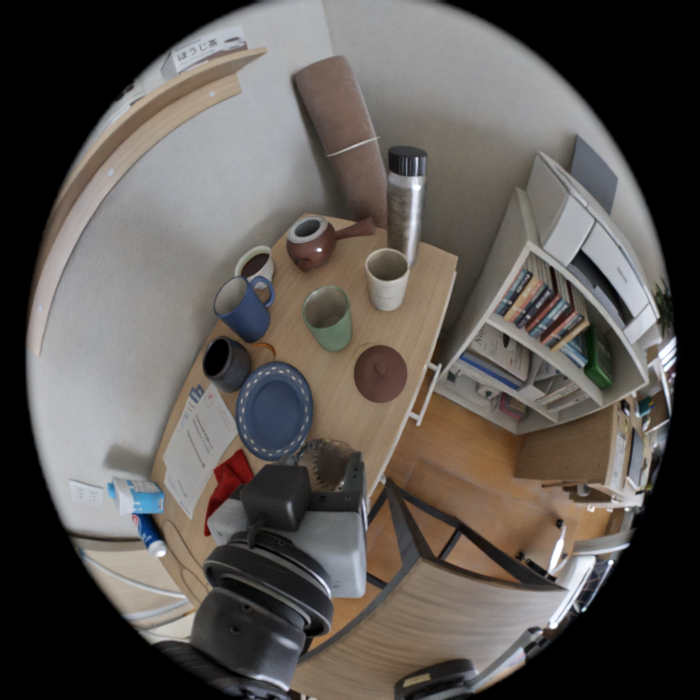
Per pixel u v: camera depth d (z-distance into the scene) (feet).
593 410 1.135
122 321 0.646
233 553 0.175
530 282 1.096
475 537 1.793
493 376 2.296
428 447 3.308
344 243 1.425
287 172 1.345
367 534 2.867
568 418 1.635
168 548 0.693
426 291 1.181
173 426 1.067
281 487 0.299
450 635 0.334
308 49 0.523
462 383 3.337
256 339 1.187
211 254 1.126
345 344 1.044
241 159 0.933
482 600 0.404
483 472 2.940
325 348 1.042
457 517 2.724
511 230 1.171
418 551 0.679
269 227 1.499
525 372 1.951
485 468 2.959
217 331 1.296
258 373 1.059
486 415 3.271
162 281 0.851
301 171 1.466
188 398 1.127
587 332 1.204
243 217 1.225
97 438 0.484
